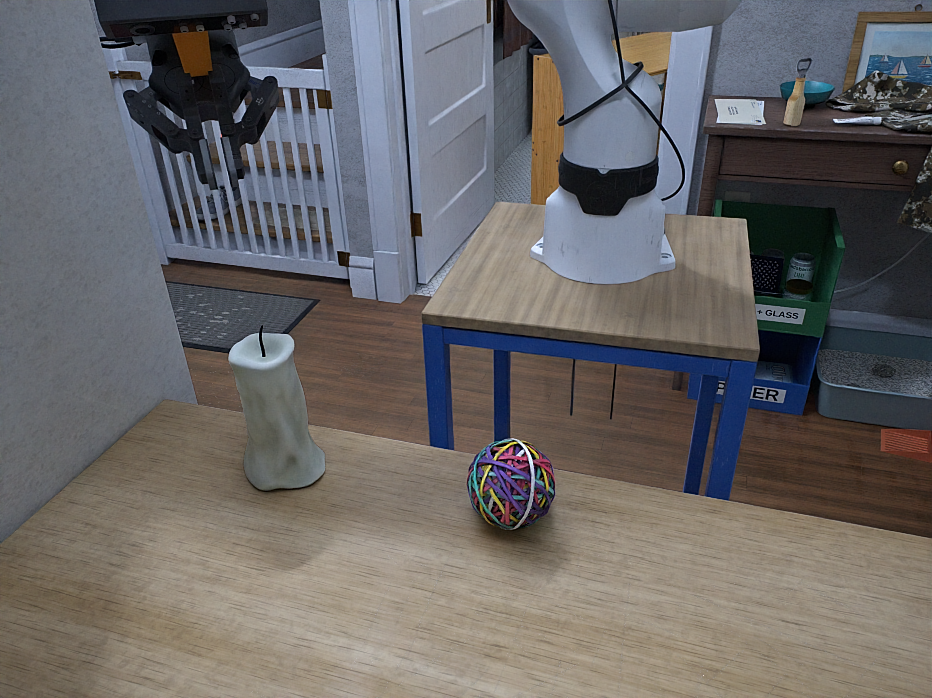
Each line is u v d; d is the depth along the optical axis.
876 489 1.843
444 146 2.808
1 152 0.489
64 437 0.571
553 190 3.063
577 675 0.425
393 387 2.275
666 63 2.697
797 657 0.432
